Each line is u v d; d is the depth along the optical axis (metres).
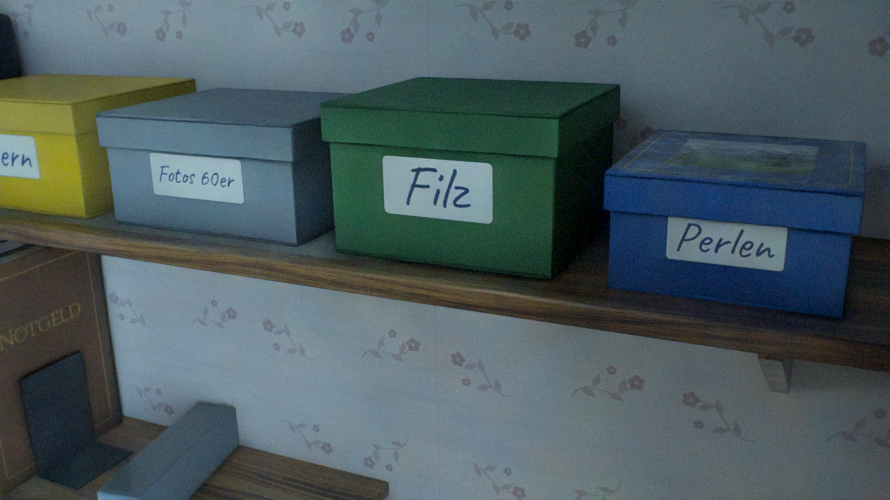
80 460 1.174
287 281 0.767
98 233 0.859
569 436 0.993
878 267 0.719
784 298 0.632
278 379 1.153
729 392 0.899
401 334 1.050
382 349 1.068
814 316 0.623
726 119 0.825
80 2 1.115
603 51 0.856
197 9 1.042
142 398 1.275
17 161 0.928
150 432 1.250
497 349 1.000
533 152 0.676
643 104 0.854
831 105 0.783
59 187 0.912
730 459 0.919
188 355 1.210
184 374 1.224
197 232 0.848
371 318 1.062
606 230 0.834
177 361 1.223
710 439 0.922
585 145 0.751
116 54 1.114
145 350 1.244
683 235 0.650
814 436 0.874
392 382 1.076
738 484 0.923
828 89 0.780
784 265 0.625
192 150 0.816
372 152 0.741
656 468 0.959
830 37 0.768
